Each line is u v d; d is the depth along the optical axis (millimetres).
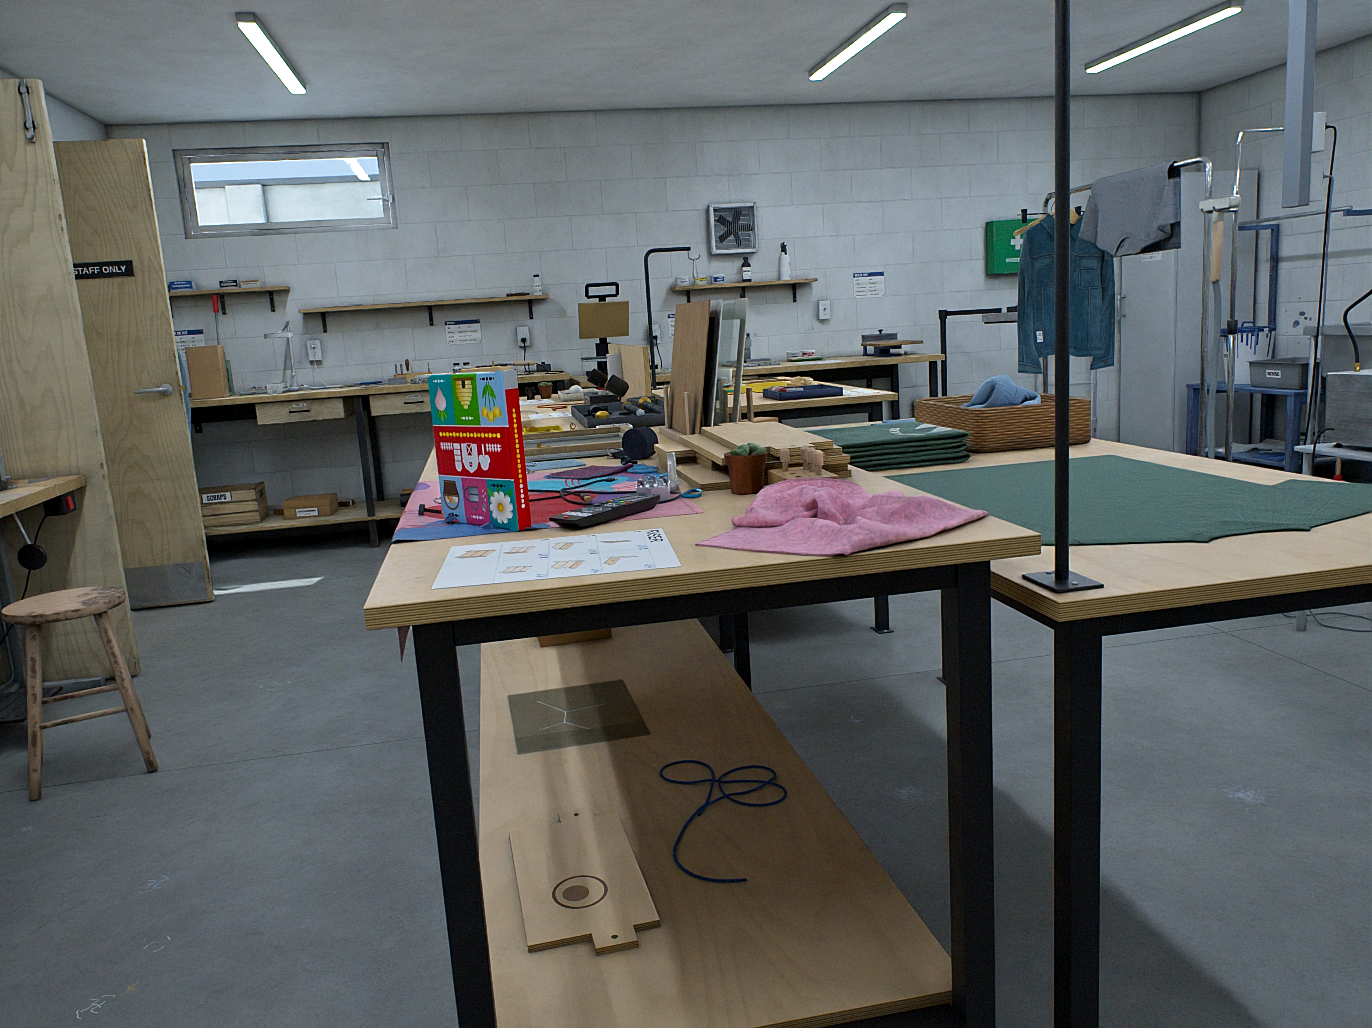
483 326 6355
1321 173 3224
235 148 5963
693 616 1118
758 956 1400
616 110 6290
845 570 1093
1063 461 1188
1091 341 4919
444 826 1100
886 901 1509
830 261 6690
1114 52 5626
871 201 6675
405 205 6156
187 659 3955
